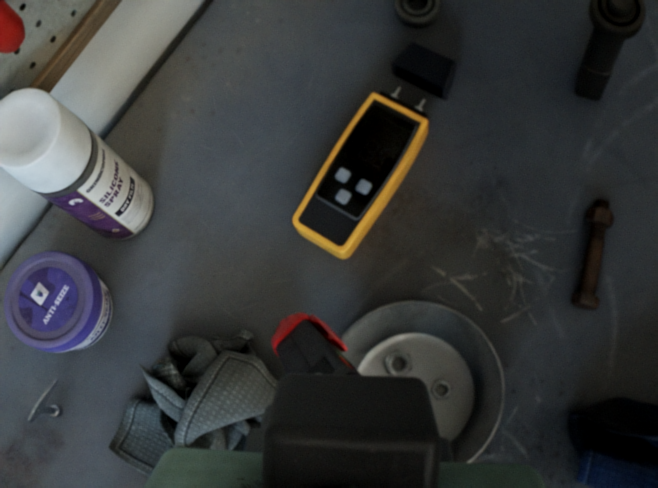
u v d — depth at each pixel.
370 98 0.608
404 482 0.126
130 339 0.686
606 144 0.530
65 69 0.613
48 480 0.690
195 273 0.673
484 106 0.585
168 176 0.706
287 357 0.308
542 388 0.518
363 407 0.140
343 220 0.598
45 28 0.578
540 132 0.559
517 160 0.564
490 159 0.574
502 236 0.558
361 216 0.592
